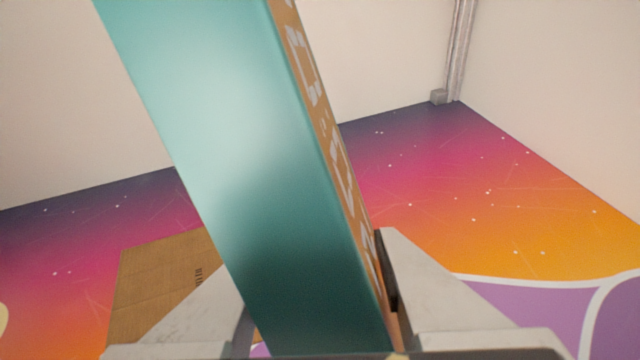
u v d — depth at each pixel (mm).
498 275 439
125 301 457
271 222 73
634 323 379
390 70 717
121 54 64
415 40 694
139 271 493
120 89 577
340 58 666
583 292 412
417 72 741
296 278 77
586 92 499
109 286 483
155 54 63
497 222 505
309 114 69
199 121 67
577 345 368
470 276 442
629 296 403
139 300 456
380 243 109
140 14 61
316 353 84
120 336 420
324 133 83
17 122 558
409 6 647
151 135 640
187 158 70
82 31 513
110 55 542
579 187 543
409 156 644
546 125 579
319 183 69
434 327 72
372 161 643
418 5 652
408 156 644
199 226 556
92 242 551
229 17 60
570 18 493
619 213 496
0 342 434
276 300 79
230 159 69
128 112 603
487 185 566
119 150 638
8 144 573
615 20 439
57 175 630
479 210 526
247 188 71
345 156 122
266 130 66
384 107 769
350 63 679
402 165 625
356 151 671
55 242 559
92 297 472
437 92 767
